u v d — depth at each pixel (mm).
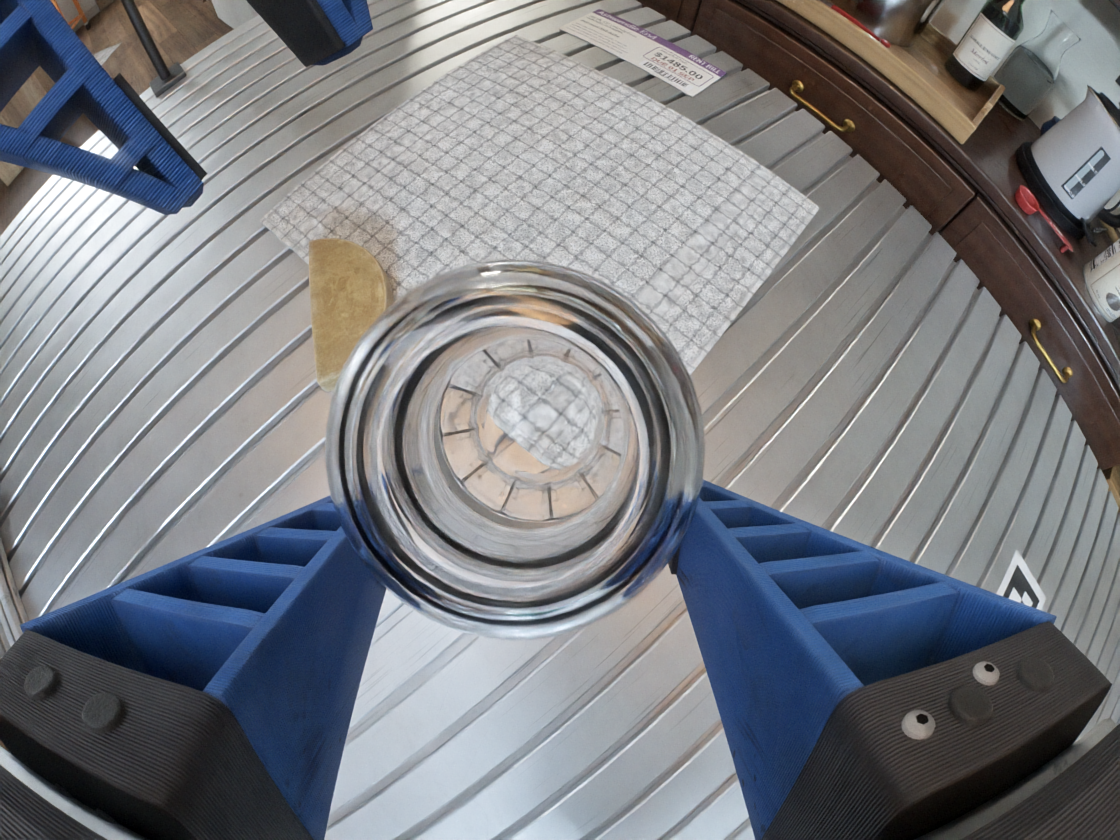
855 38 513
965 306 498
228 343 420
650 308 451
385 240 453
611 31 576
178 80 527
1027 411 471
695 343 445
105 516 364
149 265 438
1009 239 527
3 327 402
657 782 356
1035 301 543
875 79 532
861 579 57
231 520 378
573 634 387
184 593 51
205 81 527
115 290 428
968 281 510
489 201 472
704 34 690
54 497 360
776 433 434
